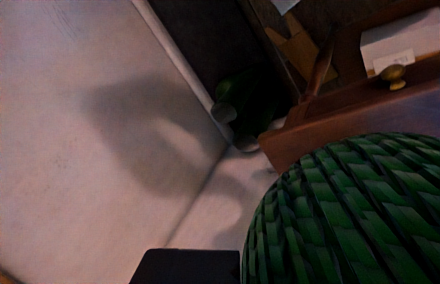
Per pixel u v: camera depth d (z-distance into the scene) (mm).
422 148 54
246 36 1233
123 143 1061
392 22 850
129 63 1173
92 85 1020
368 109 403
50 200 825
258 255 57
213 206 1138
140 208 1049
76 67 988
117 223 966
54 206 830
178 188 1213
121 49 1158
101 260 895
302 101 630
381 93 462
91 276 860
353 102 488
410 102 375
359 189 51
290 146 494
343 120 427
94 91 1020
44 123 864
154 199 1106
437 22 706
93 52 1055
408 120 390
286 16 1051
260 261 55
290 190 67
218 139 1504
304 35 1086
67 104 933
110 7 1166
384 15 856
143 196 1071
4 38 834
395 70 431
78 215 875
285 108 1373
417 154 52
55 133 882
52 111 891
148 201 1083
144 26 1289
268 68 1284
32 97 855
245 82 1150
